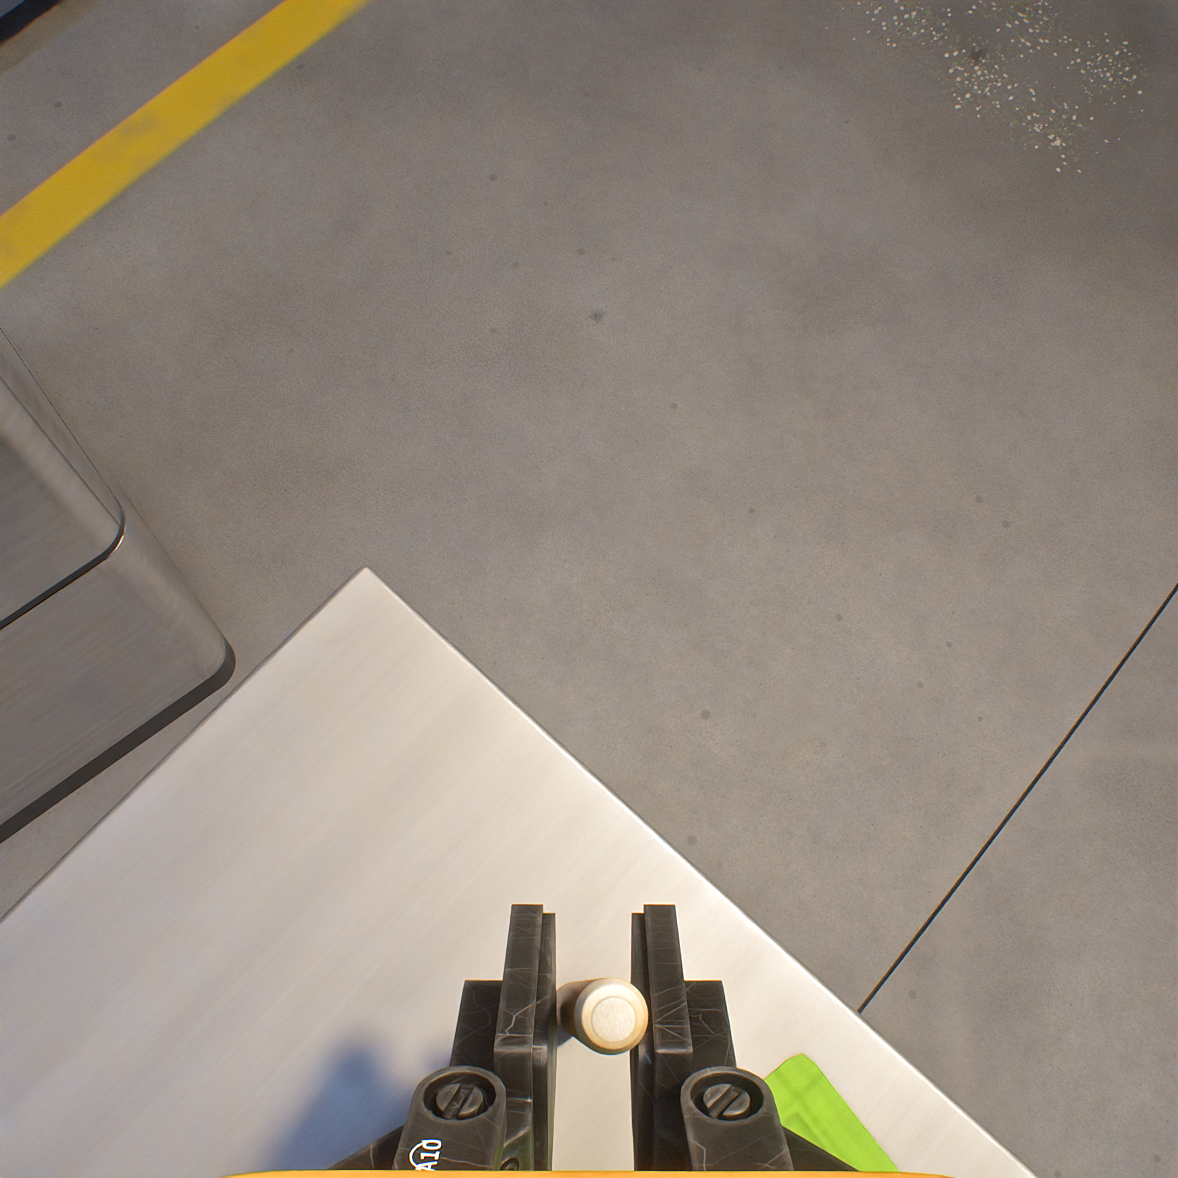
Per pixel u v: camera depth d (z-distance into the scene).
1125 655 1.141
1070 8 1.396
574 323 1.211
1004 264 1.267
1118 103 1.352
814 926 1.037
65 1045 0.238
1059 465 1.194
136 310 1.188
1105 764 1.098
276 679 0.265
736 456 1.175
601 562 1.132
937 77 1.345
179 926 0.247
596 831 0.259
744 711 1.094
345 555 1.119
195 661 0.985
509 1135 0.151
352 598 0.272
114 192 1.232
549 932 0.185
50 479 0.648
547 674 1.094
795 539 1.151
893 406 1.203
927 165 1.303
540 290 1.221
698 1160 0.139
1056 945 1.042
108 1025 0.240
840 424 1.193
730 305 1.229
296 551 1.117
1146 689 1.123
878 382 1.211
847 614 1.129
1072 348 1.239
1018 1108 0.997
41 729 0.891
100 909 0.247
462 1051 0.167
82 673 0.863
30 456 0.620
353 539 1.124
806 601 1.131
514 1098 0.157
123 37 1.298
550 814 0.259
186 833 0.253
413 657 0.268
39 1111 0.234
